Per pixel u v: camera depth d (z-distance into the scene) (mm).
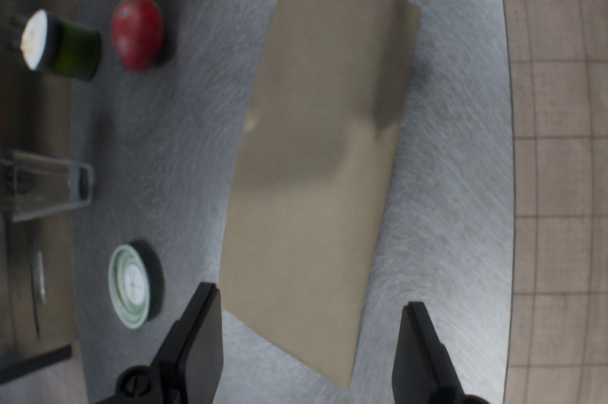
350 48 262
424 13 310
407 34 273
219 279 397
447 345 308
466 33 295
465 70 297
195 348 93
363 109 272
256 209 342
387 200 329
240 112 390
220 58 401
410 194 320
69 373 2116
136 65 401
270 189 324
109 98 488
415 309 113
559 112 982
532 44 1009
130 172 468
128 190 470
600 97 921
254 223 348
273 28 313
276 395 381
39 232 1331
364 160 285
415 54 315
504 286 287
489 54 288
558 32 970
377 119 279
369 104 272
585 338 952
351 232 302
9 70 1159
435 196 311
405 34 272
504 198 287
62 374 2168
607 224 922
